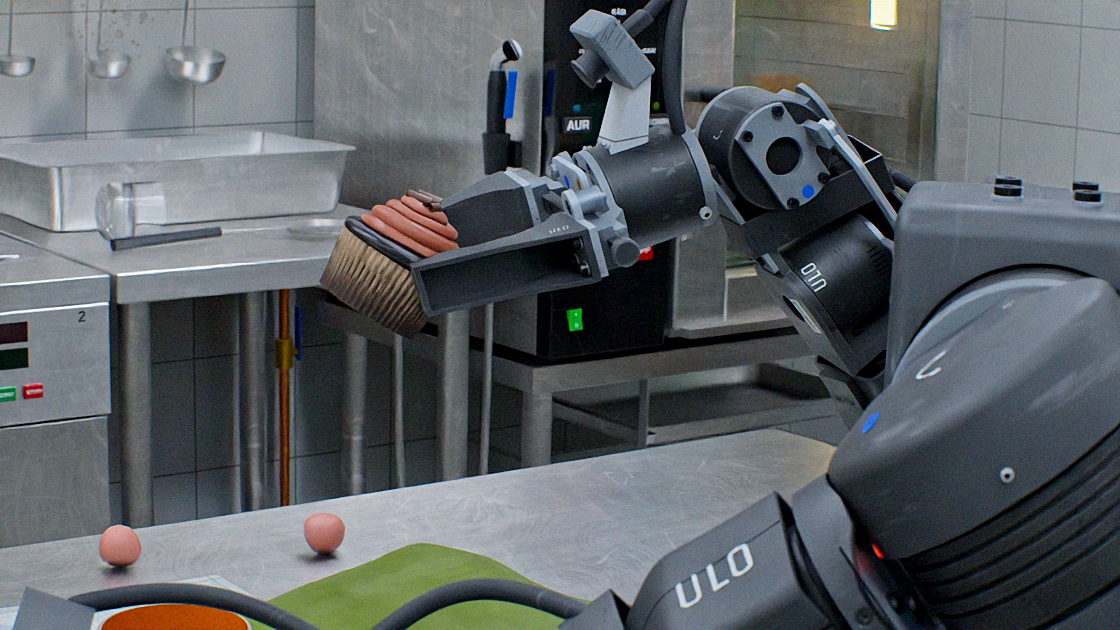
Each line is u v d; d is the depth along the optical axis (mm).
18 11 3153
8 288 2427
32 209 2875
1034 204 721
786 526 645
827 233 1038
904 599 626
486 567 1258
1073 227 700
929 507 570
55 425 2505
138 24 3285
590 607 655
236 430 3521
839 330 1040
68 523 2536
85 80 3245
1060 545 563
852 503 598
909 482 571
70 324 2486
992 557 569
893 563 645
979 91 4059
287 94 3476
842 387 1061
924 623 631
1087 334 565
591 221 950
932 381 587
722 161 1011
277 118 3472
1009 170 4013
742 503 1561
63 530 2533
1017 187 730
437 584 1220
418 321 976
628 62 978
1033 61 3933
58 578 1325
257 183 3002
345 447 3500
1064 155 3891
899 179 1076
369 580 1230
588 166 993
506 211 1039
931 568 589
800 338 3293
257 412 3413
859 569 593
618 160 990
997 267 704
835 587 591
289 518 1488
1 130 3170
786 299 1063
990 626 580
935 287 709
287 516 1493
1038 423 556
